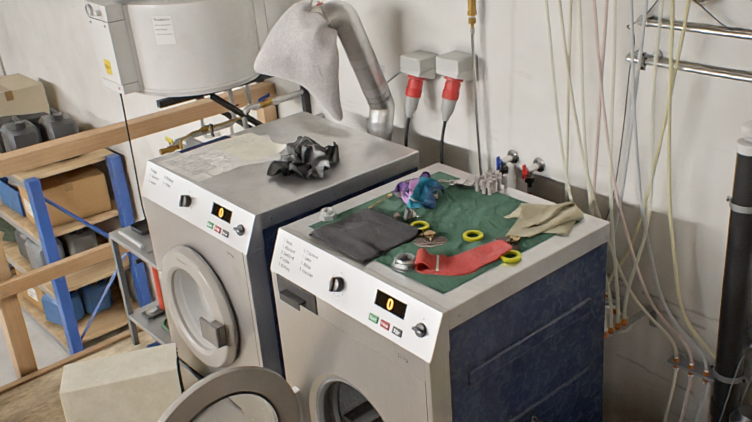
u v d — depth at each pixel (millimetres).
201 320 2976
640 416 3102
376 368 2367
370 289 2328
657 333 2914
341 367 2516
